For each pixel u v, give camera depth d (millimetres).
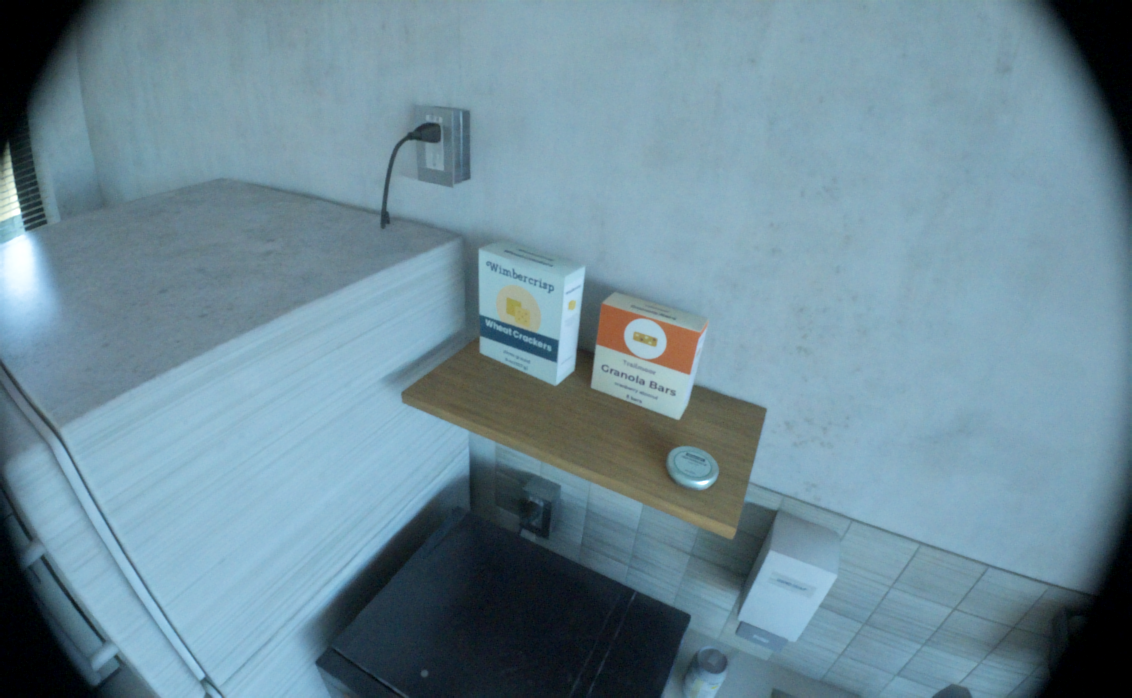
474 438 1111
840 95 558
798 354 712
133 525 459
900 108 535
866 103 549
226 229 801
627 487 609
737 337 742
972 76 488
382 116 856
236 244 748
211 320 551
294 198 967
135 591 483
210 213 867
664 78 637
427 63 775
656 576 1028
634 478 618
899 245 596
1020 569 682
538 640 748
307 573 722
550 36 676
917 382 652
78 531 405
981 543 697
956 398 636
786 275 674
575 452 650
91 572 422
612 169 719
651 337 688
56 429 385
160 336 514
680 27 602
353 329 678
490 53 724
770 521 844
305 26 846
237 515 581
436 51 759
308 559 717
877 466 726
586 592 825
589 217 766
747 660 996
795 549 752
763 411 757
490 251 740
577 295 734
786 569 751
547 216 797
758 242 672
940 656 801
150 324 533
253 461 584
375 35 793
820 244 638
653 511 954
